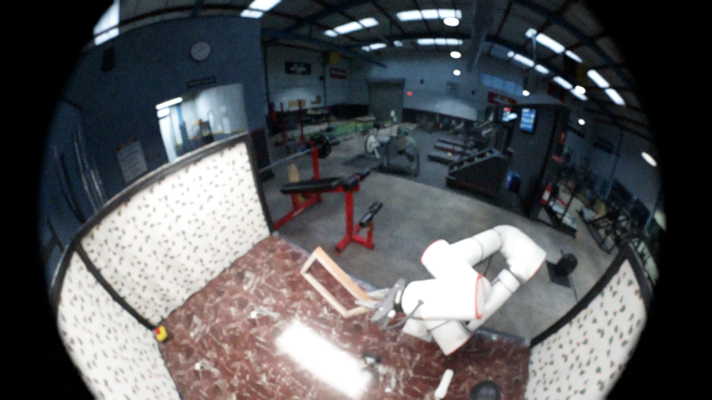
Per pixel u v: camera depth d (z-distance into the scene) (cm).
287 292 91.9
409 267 209.8
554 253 191.0
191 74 173.6
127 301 37.9
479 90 925.3
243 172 97.9
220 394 38.9
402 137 401.3
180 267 72.0
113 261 32.7
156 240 57.5
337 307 53.6
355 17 537.9
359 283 98.1
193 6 141.7
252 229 117.4
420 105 1239.7
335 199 340.9
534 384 26.3
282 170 471.7
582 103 357.3
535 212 264.1
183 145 543.4
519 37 314.9
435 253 39.3
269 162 412.2
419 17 494.4
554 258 182.2
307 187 226.7
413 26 600.0
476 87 925.9
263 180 413.0
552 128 182.9
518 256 44.4
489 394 35.8
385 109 1402.8
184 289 76.1
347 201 216.6
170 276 66.9
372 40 823.5
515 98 786.1
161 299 60.4
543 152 235.5
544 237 228.4
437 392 44.3
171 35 93.5
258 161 383.2
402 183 397.2
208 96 431.7
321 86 1155.0
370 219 199.0
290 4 354.6
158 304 58.0
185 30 109.4
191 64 162.6
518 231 47.9
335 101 1353.3
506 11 190.0
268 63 738.8
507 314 136.3
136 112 115.1
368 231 224.1
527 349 47.1
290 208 317.4
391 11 459.5
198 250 81.7
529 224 265.0
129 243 42.4
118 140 101.3
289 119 1042.2
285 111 933.3
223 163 84.7
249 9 300.7
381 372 57.6
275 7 350.4
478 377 46.2
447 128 1158.6
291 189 246.8
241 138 85.3
